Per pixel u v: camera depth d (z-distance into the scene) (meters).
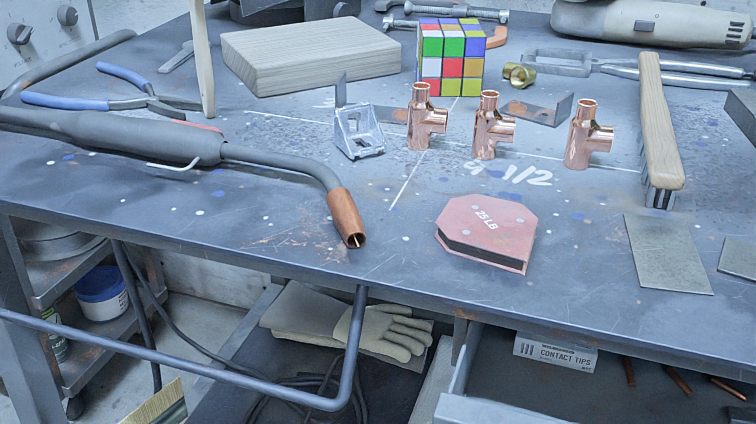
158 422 0.928
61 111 0.730
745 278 0.484
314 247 0.515
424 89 0.625
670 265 0.497
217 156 0.605
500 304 0.459
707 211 0.565
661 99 0.673
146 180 0.602
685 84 0.802
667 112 0.650
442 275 0.486
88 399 1.475
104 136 0.629
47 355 1.259
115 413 1.443
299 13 0.999
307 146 0.661
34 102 0.738
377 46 0.809
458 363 0.482
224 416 1.178
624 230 0.539
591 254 0.510
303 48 0.800
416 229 0.538
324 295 1.377
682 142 0.678
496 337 0.610
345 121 0.644
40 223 1.328
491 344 0.602
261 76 0.751
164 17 1.359
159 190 0.587
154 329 1.627
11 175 0.607
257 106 0.747
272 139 0.676
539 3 1.106
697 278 0.483
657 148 0.582
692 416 0.534
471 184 0.601
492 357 0.588
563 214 0.559
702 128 0.708
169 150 0.610
